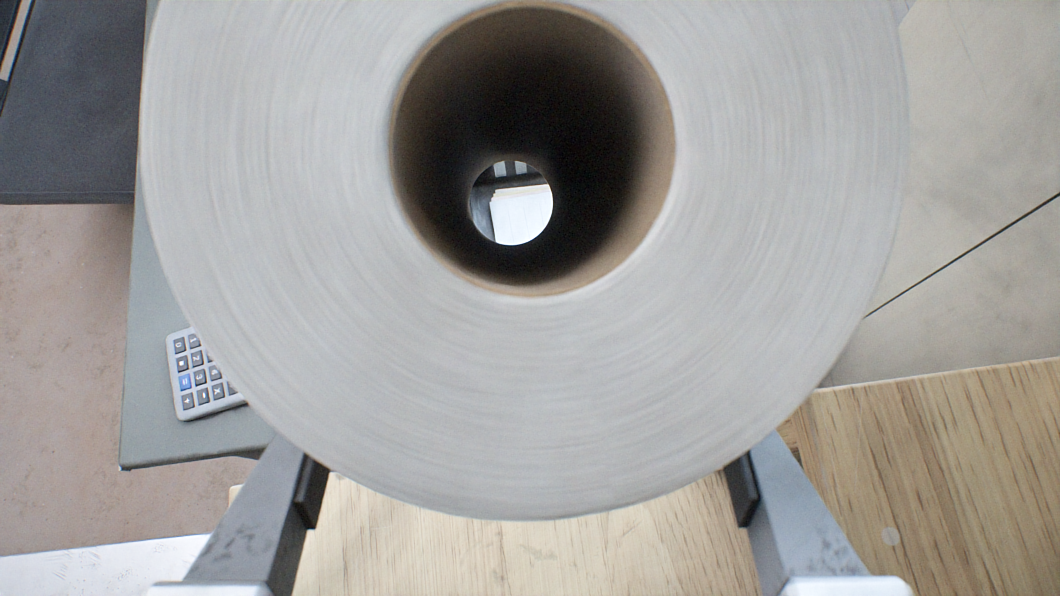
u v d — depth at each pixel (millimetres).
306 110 93
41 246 1622
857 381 644
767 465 121
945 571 239
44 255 1614
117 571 702
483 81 134
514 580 503
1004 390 258
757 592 494
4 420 1492
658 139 104
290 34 92
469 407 99
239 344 97
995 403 256
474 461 100
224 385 713
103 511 1422
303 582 509
